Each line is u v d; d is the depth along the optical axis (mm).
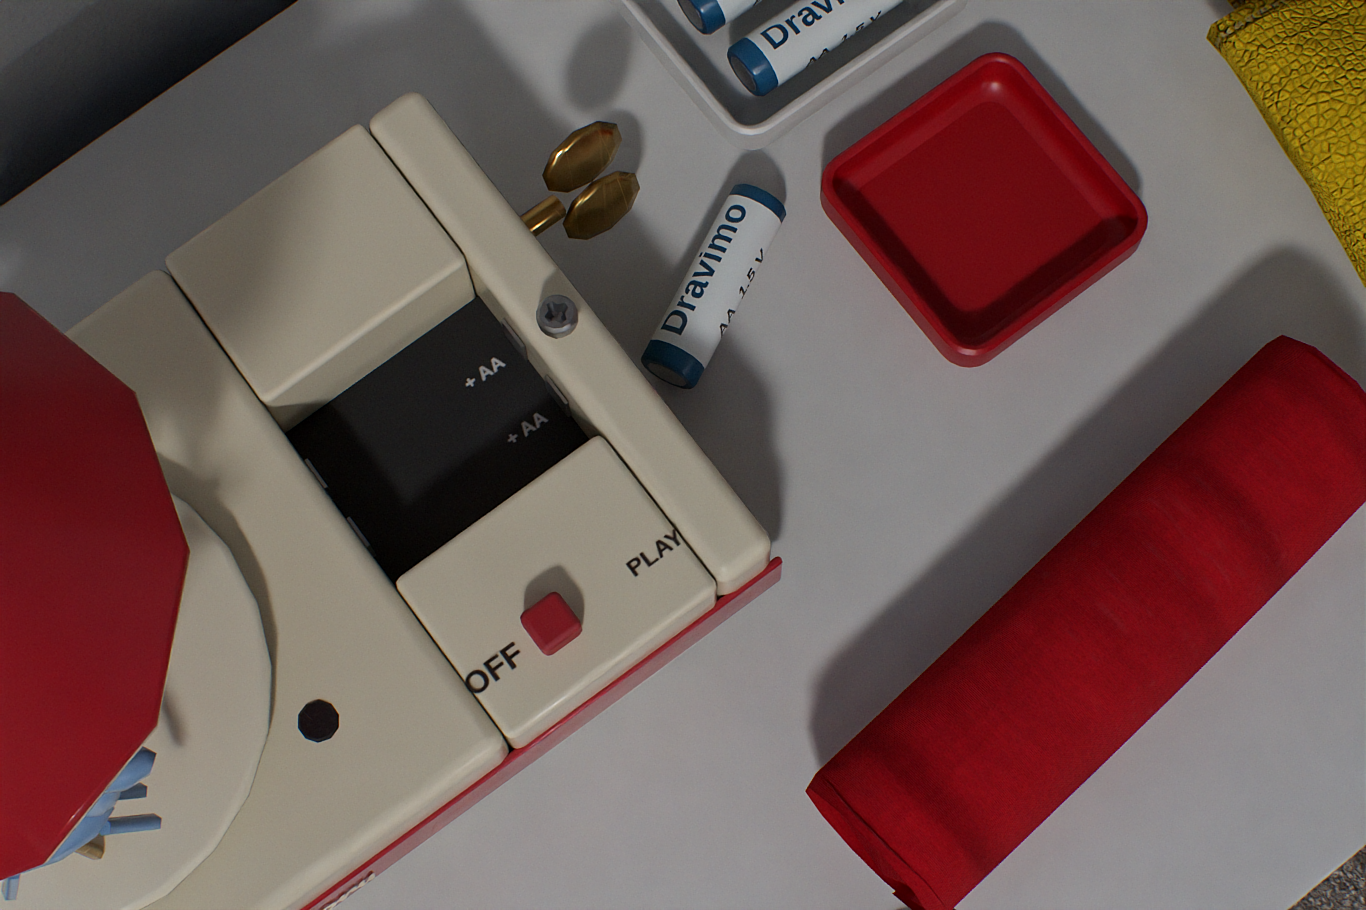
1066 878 522
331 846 481
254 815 483
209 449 505
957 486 547
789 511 546
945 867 489
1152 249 562
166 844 473
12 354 390
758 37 560
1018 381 554
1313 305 558
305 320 512
